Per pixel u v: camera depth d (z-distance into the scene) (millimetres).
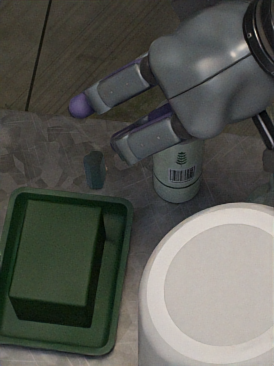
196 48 617
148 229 1038
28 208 965
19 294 924
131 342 981
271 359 598
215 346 611
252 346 602
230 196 1053
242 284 627
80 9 2278
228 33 617
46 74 2197
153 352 640
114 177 1067
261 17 602
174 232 665
